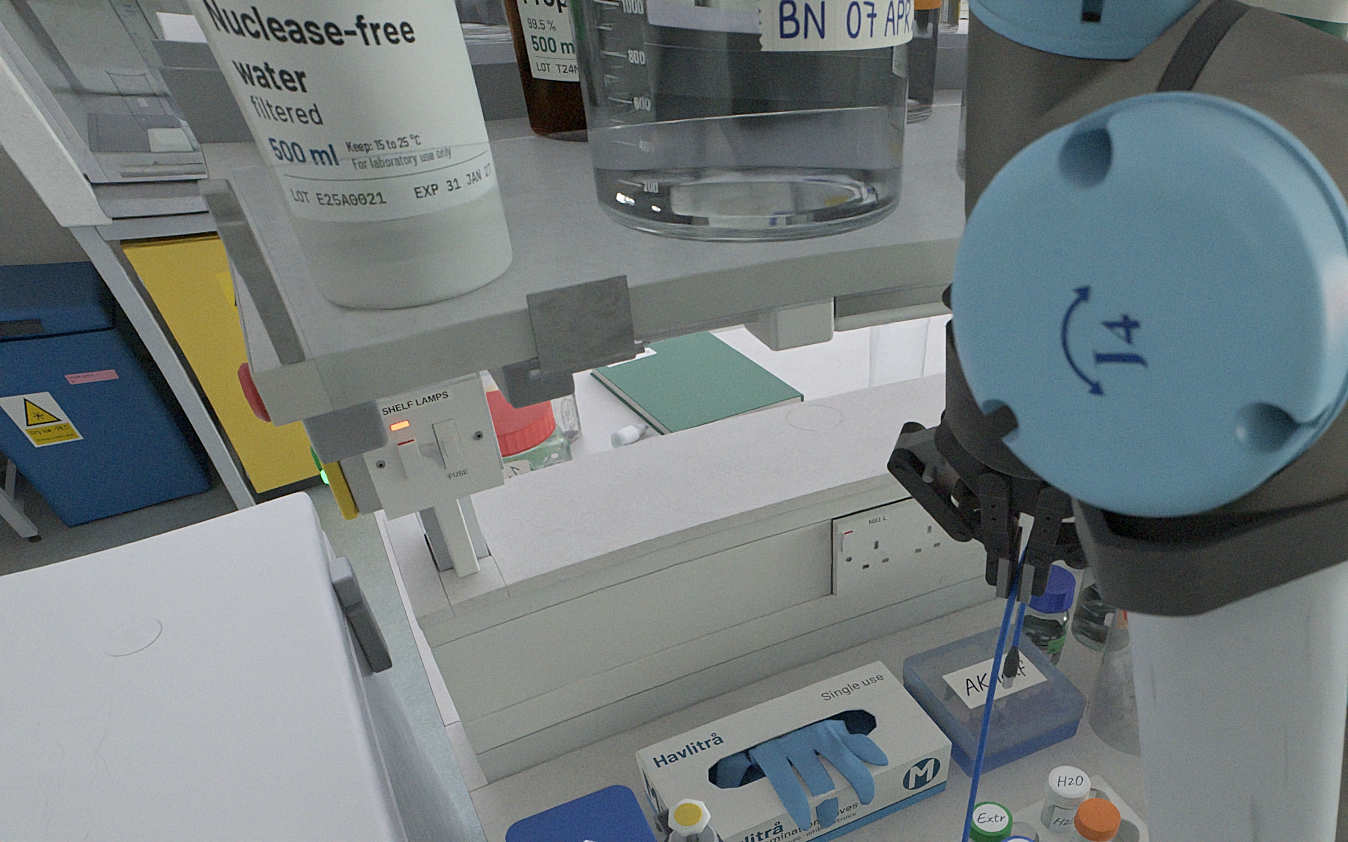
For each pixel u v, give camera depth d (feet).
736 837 2.389
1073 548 1.355
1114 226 0.363
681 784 2.464
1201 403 0.400
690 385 4.164
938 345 4.807
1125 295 0.383
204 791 2.708
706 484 2.456
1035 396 0.447
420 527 2.263
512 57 1.587
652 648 2.678
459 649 2.286
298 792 2.744
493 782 2.681
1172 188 0.339
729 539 2.542
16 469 7.880
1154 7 0.585
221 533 3.571
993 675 1.568
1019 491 1.257
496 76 1.442
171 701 2.939
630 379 4.178
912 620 3.247
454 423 1.795
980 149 0.742
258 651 3.129
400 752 3.792
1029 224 0.383
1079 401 0.435
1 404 6.982
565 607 2.394
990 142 0.724
